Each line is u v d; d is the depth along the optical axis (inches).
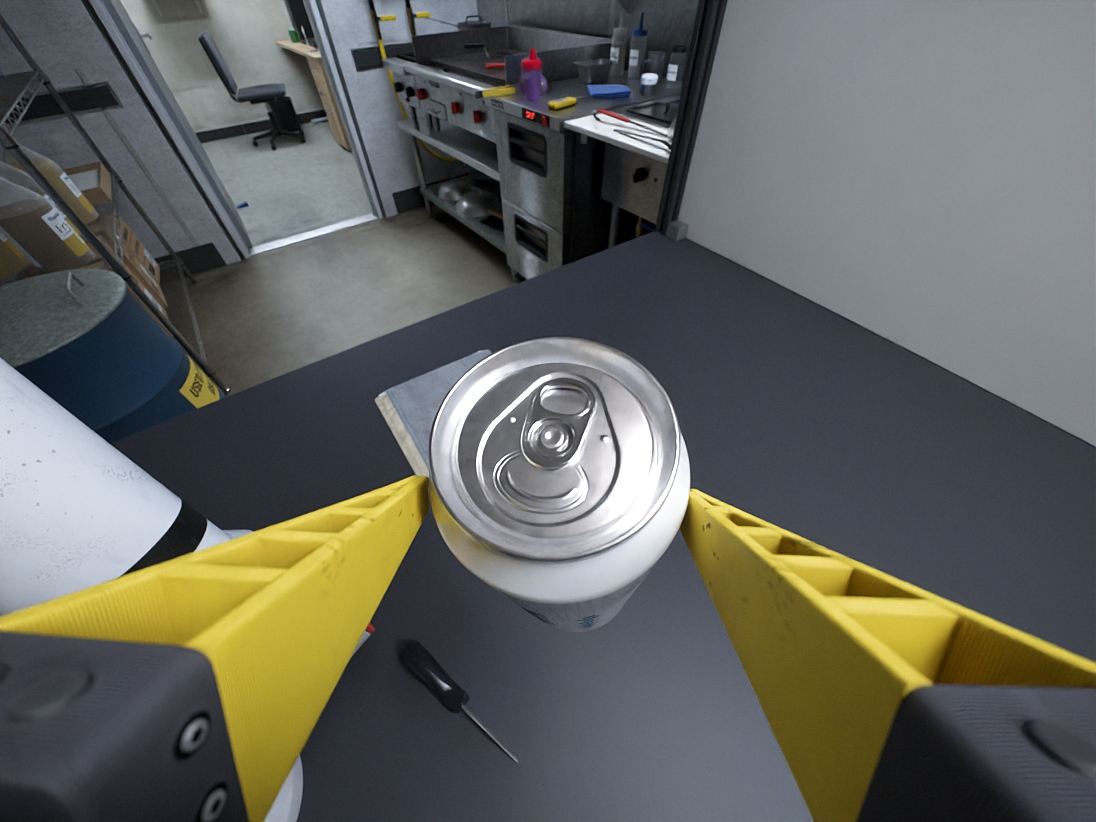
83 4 65.60
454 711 15.78
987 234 24.08
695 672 16.99
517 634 18.04
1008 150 21.88
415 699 16.49
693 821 14.03
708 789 14.57
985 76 21.33
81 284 41.92
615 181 59.77
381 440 25.27
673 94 61.00
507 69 63.18
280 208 122.45
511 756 14.84
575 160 58.27
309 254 103.17
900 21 22.94
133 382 42.44
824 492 22.50
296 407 27.19
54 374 36.85
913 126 24.57
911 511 21.66
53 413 8.05
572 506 3.24
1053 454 23.95
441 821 14.11
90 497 8.08
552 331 32.20
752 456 24.15
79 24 66.42
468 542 3.33
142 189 83.39
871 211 28.33
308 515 2.80
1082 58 18.60
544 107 56.23
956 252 25.62
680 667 17.12
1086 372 23.21
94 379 39.38
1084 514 21.36
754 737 15.53
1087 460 23.63
